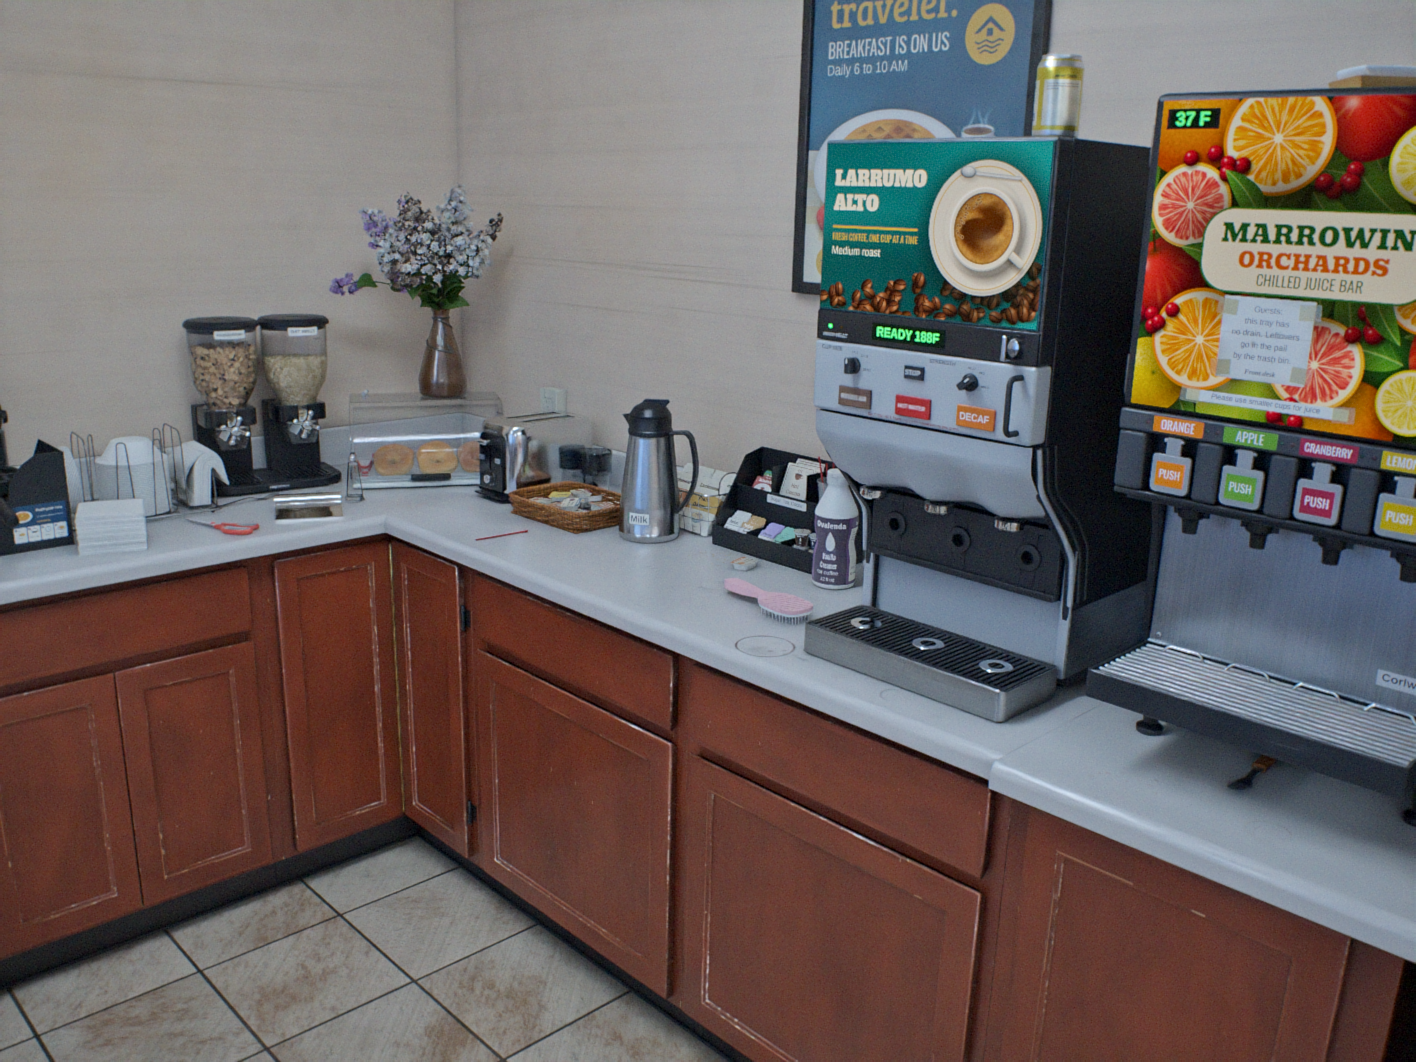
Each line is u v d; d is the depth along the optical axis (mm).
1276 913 1414
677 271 2820
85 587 2346
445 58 3300
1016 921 1721
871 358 1798
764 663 1960
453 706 2752
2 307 2672
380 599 2851
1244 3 1811
